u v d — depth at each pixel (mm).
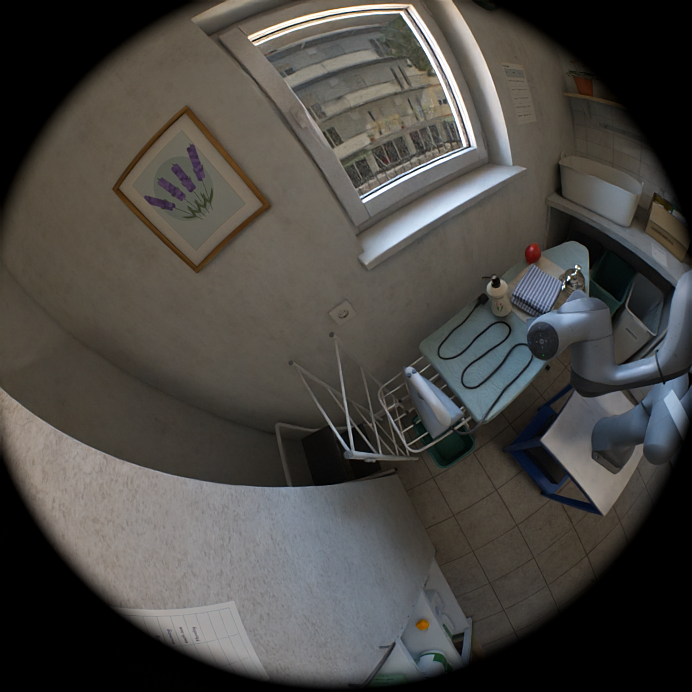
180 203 338
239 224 430
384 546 456
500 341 535
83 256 268
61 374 259
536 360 440
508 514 642
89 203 207
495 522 655
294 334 722
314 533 331
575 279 402
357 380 1049
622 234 304
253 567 173
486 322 593
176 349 581
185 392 713
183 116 208
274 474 933
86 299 331
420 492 1007
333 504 464
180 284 466
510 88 259
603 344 161
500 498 733
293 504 361
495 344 540
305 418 1142
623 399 255
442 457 1075
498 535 590
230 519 223
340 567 284
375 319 808
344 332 797
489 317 595
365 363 975
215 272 490
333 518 417
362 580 278
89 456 100
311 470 1003
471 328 612
